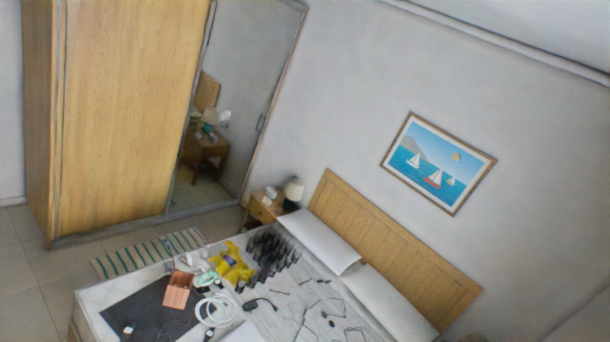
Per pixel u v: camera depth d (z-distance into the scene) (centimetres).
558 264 193.1
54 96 187.0
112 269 247.4
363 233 273.7
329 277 243.1
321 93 285.3
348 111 270.2
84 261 245.5
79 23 179.5
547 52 180.2
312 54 286.1
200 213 338.5
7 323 195.0
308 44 287.5
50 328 200.8
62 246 247.9
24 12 197.1
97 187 244.7
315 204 304.1
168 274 191.8
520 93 193.9
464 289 227.6
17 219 254.3
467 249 224.3
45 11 172.2
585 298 187.3
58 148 209.4
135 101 226.4
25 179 258.4
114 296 170.1
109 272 244.2
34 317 202.7
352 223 280.3
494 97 202.5
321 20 275.6
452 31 212.8
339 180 281.7
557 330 194.0
